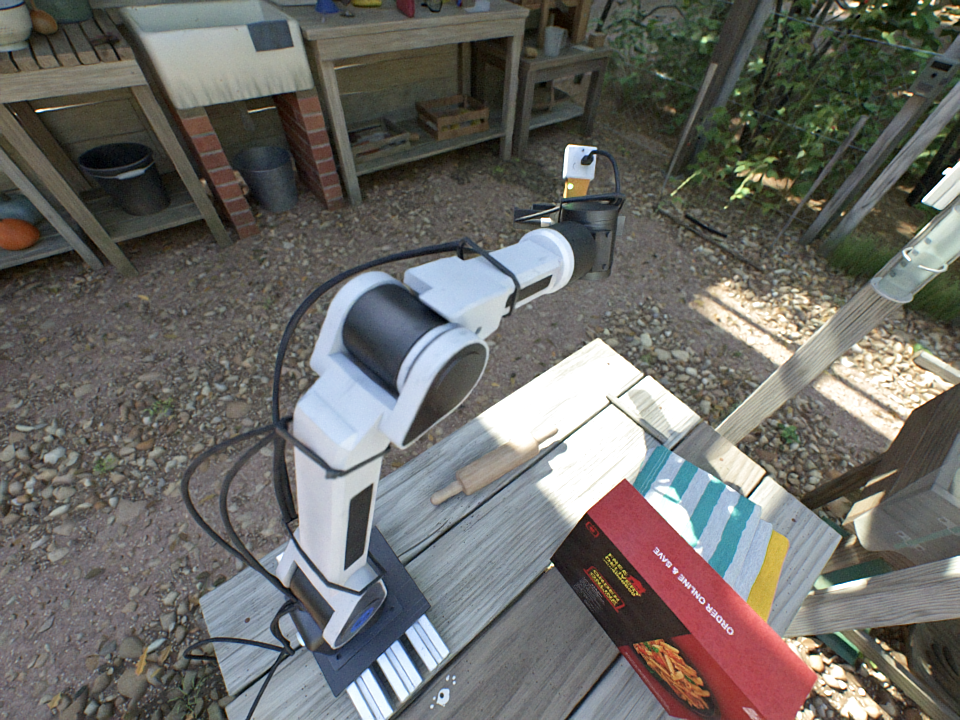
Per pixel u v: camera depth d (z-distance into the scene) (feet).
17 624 3.507
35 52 4.393
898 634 3.990
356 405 0.794
